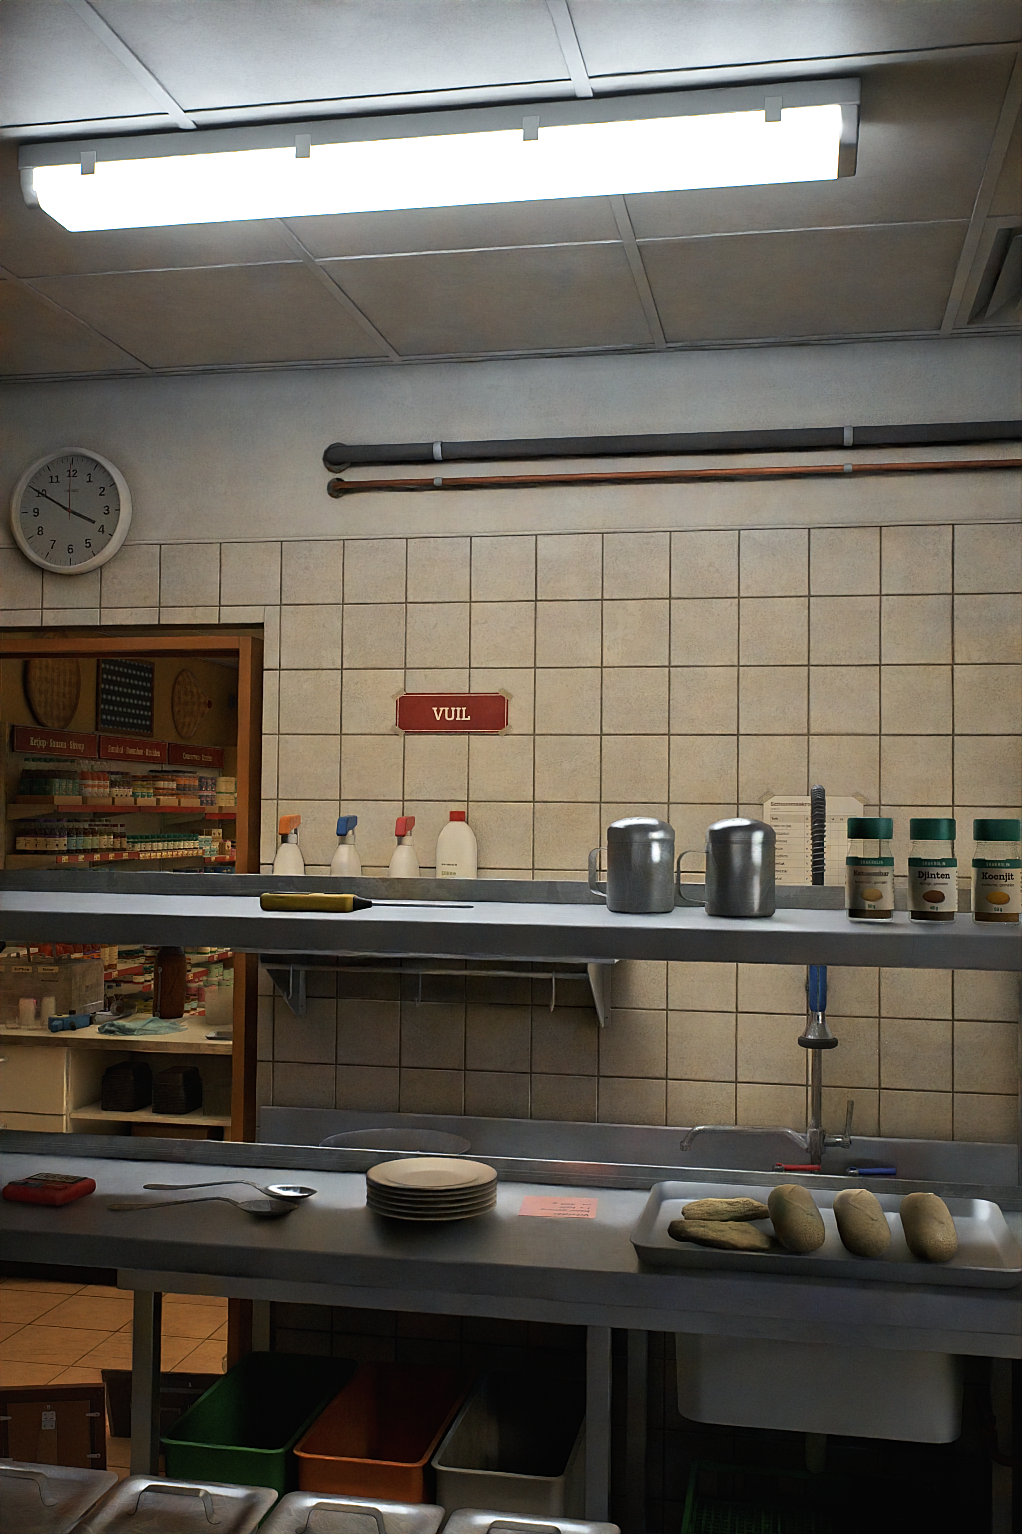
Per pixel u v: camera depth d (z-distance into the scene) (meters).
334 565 3.453
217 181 2.262
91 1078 5.610
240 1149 1.678
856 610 3.223
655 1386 3.246
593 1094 3.295
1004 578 3.167
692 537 3.297
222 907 1.497
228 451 3.520
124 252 2.777
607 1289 1.305
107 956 8.113
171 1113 5.434
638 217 2.588
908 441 3.183
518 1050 3.330
